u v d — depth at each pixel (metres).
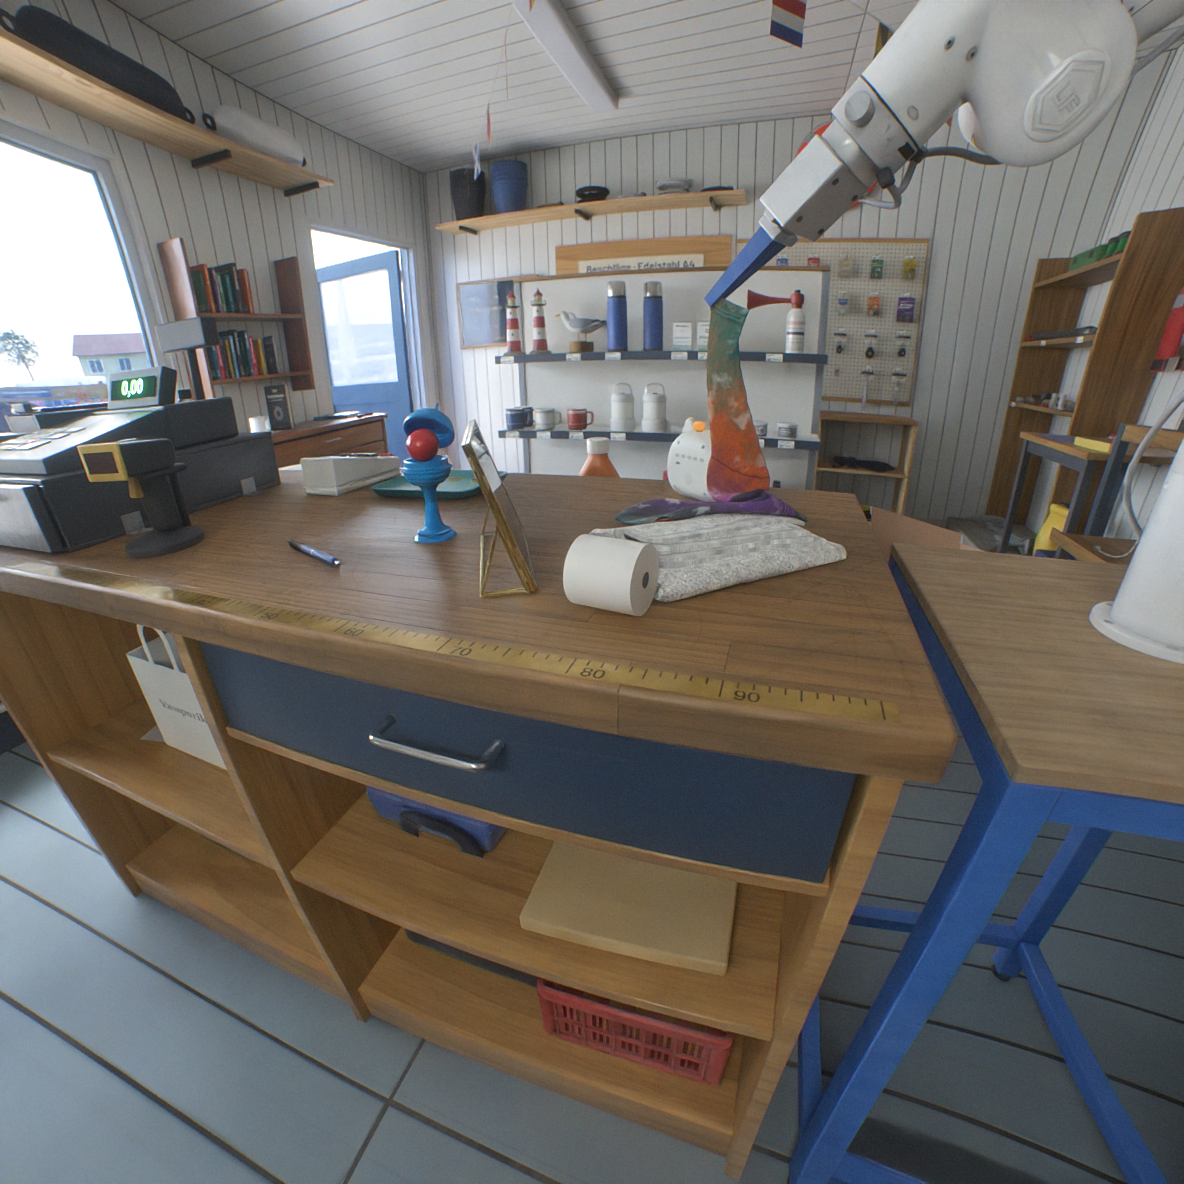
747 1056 0.692
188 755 0.946
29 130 1.753
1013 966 0.898
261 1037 0.869
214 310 2.277
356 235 3.276
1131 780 0.286
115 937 1.033
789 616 0.431
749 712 0.322
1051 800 0.307
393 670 0.406
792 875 0.412
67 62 1.656
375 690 0.479
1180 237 1.992
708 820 0.414
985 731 0.364
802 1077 0.708
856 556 0.554
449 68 2.344
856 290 3.183
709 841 0.424
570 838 0.472
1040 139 0.329
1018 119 0.328
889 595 0.462
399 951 0.953
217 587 0.519
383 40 2.112
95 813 1.033
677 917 0.633
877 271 3.063
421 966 0.927
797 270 1.883
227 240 2.430
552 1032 0.799
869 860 0.367
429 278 4.056
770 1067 0.528
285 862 0.710
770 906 0.666
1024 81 0.316
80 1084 0.806
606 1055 0.781
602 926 0.625
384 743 0.449
